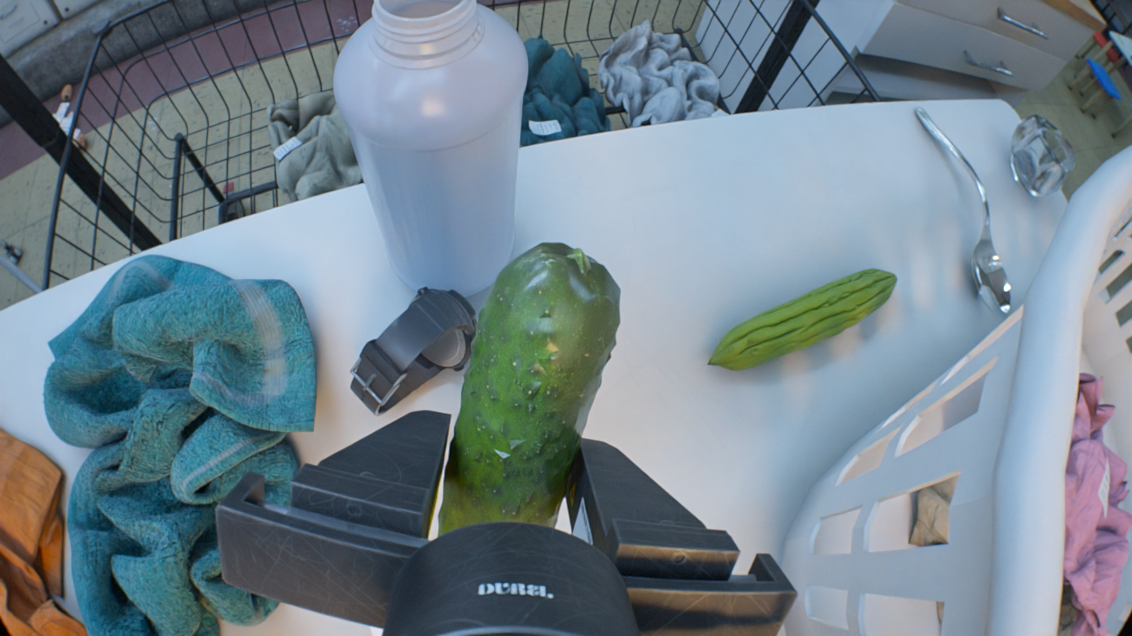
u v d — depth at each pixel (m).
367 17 1.611
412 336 0.288
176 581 0.236
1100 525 0.250
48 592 0.252
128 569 0.229
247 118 1.425
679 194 0.435
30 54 1.192
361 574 0.117
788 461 0.367
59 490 0.282
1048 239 0.491
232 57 1.510
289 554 0.115
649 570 0.136
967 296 0.439
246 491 0.122
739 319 0.402
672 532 0.143
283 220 0.391
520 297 0.172
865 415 0.385
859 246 0.440
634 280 0.403
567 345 0.171
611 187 0.430
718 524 0.347
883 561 0.189
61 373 0.266
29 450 0.281
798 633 0.291
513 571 0.099
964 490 0.143
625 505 0.168
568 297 0.171
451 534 0.115
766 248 0.427
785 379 0.389
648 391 0.375
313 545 0.115
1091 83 2.115
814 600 0.327
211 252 0.375
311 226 0.392
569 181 0.428
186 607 0.238
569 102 0.962
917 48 0.950
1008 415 0.112
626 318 0.392
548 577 0.099
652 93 0.991
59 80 1.358
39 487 0.269
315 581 0.117
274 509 0.127
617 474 0.190
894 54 0.970
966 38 0.908
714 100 0.994
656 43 1.017
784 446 0.370
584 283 0.176
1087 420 0.291
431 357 0.354
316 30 1.575
